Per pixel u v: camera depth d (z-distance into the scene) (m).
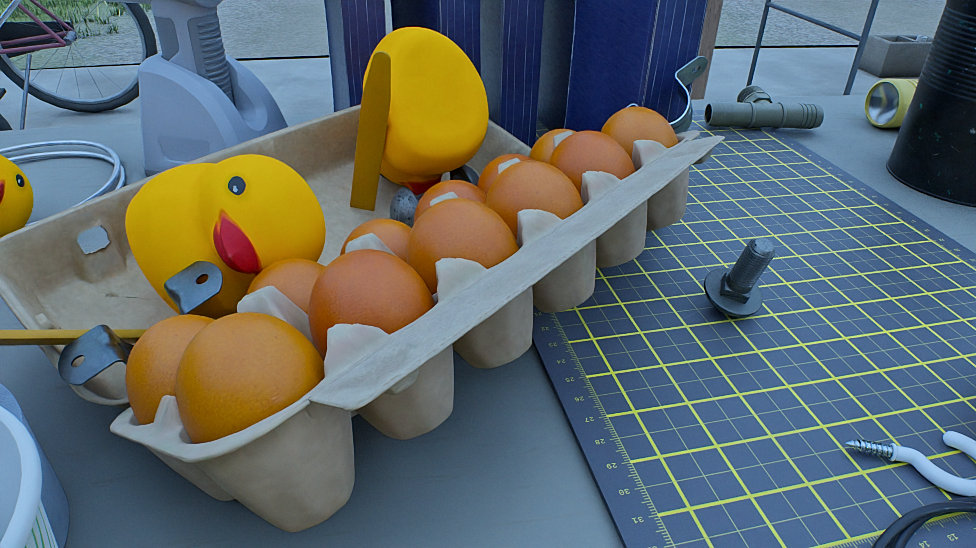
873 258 0.391
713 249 0.395
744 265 0.317
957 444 0.260
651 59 0.361
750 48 3.962
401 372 0.169
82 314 0.297
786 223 0.426
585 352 0.311
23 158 0.485
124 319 0.301
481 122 0.374
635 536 0.227
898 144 0.500
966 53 0.429
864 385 0.295
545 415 0.279
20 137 0.530
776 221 0.428
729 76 3.425
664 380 0.295
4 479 0.136
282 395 0.176
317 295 0.210
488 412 0.280
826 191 0.470
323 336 0.207
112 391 0.274
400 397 0.210
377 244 0.251
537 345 0.314
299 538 0.226
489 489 0.246
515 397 0.288
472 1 0.431
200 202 0.259
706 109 0.576
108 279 0.315
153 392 0.208
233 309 0.276
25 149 0.509
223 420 0.172
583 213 0.259
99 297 0.306
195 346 0.179
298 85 3.110
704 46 2.114
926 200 0.469
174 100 0.436
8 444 0.126
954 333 0.330
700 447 0.262
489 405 0.284
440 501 0.241
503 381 0.297
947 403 0.286
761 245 0.309
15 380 0.288
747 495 0.243
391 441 0.265
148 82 0.435
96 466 0.249
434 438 0.267
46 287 0.300
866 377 0.300
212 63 0.443
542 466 0.256
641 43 0.369
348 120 0.410
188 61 0.435
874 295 0.357
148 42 2.590
